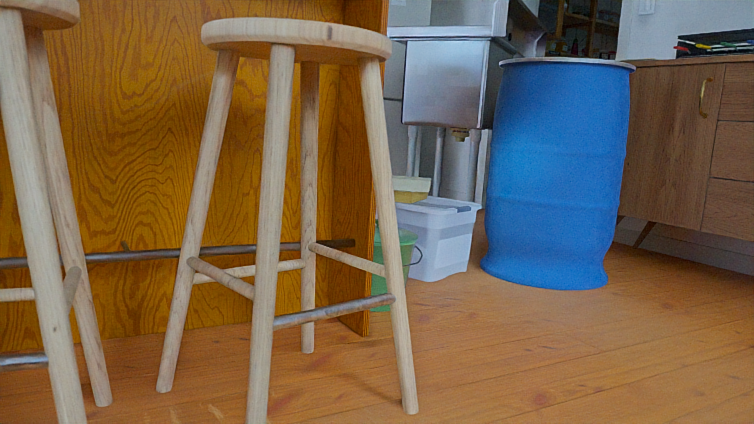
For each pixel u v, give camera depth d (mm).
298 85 1369
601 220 1866
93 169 1178
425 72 2624
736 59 1881
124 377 1084
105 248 1218
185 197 1283
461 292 1791
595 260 1926
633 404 1103
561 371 1238
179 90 1235
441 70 2591
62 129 1136
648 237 2660
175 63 1221
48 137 811
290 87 812
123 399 1002
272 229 801
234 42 824
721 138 1947
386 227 957
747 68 1863
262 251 799
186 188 1281
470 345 1357
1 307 1138
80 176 1168
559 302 1747
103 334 1247
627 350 1383
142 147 1218
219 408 994
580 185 1816
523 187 1873
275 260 807
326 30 789
